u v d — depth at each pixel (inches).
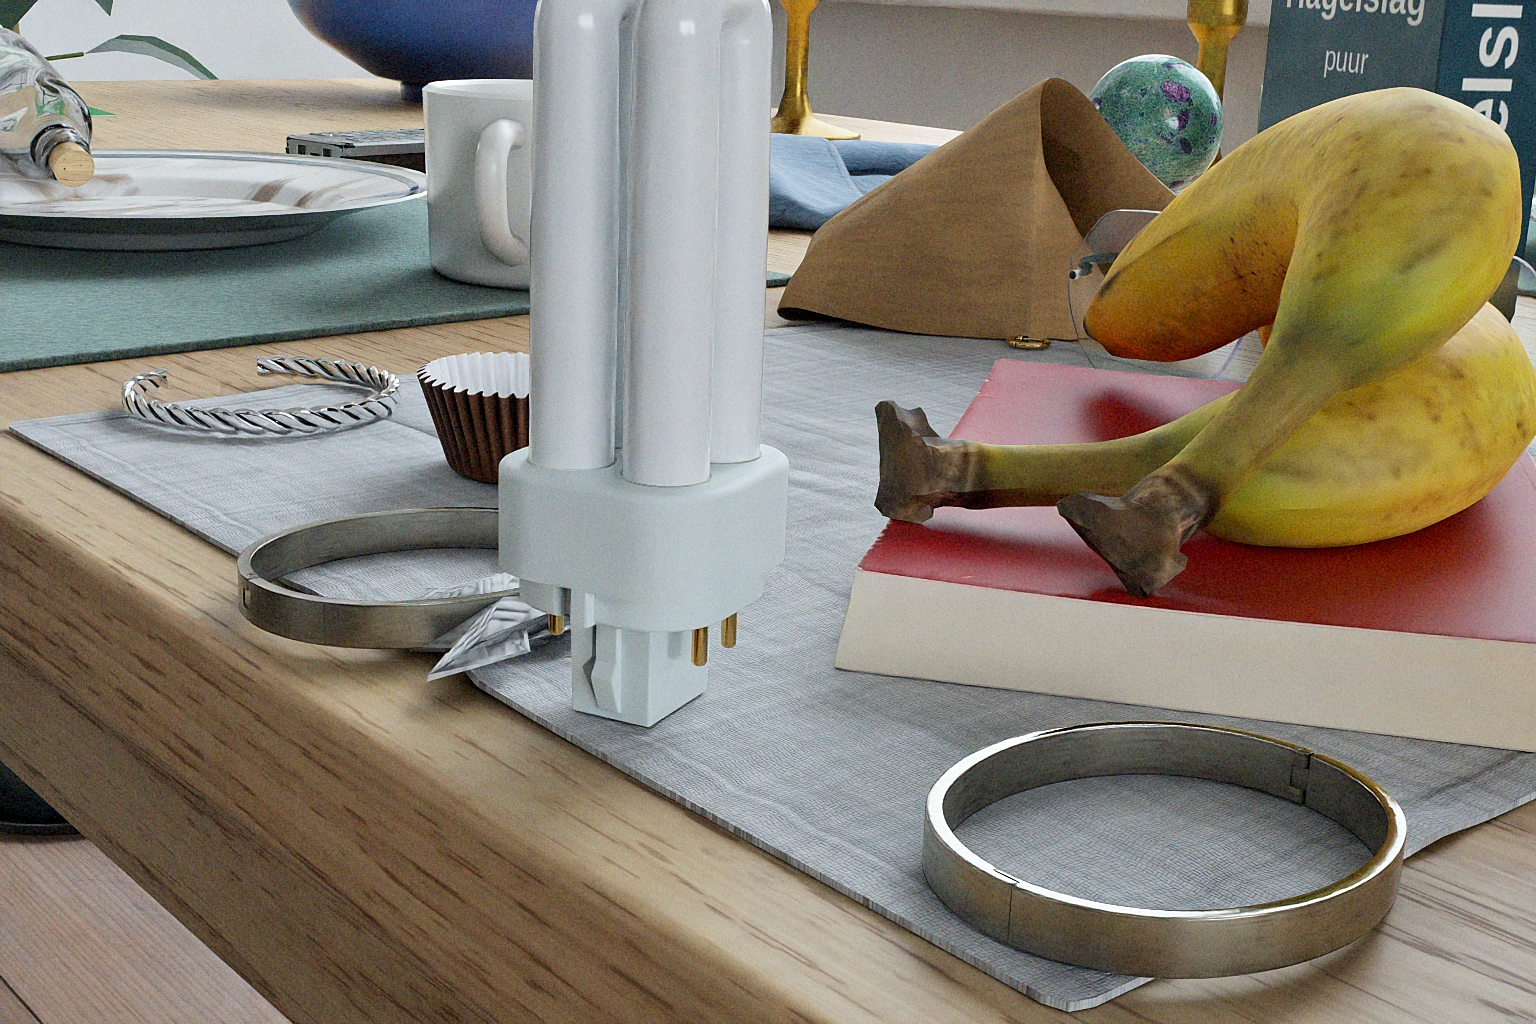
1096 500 11.38
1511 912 9.22
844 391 19.61
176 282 23.93
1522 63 22.84
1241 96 68.16
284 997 15.93
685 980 8.65
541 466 10.52
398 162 35.57
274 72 87.41
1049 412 16.32
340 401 18.23
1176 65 34.20
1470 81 22.65
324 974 15.27
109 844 18.53
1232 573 12.02
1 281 23.53
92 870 72.81
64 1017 62.87
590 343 10.33
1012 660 11.59
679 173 9.80
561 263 10.19
